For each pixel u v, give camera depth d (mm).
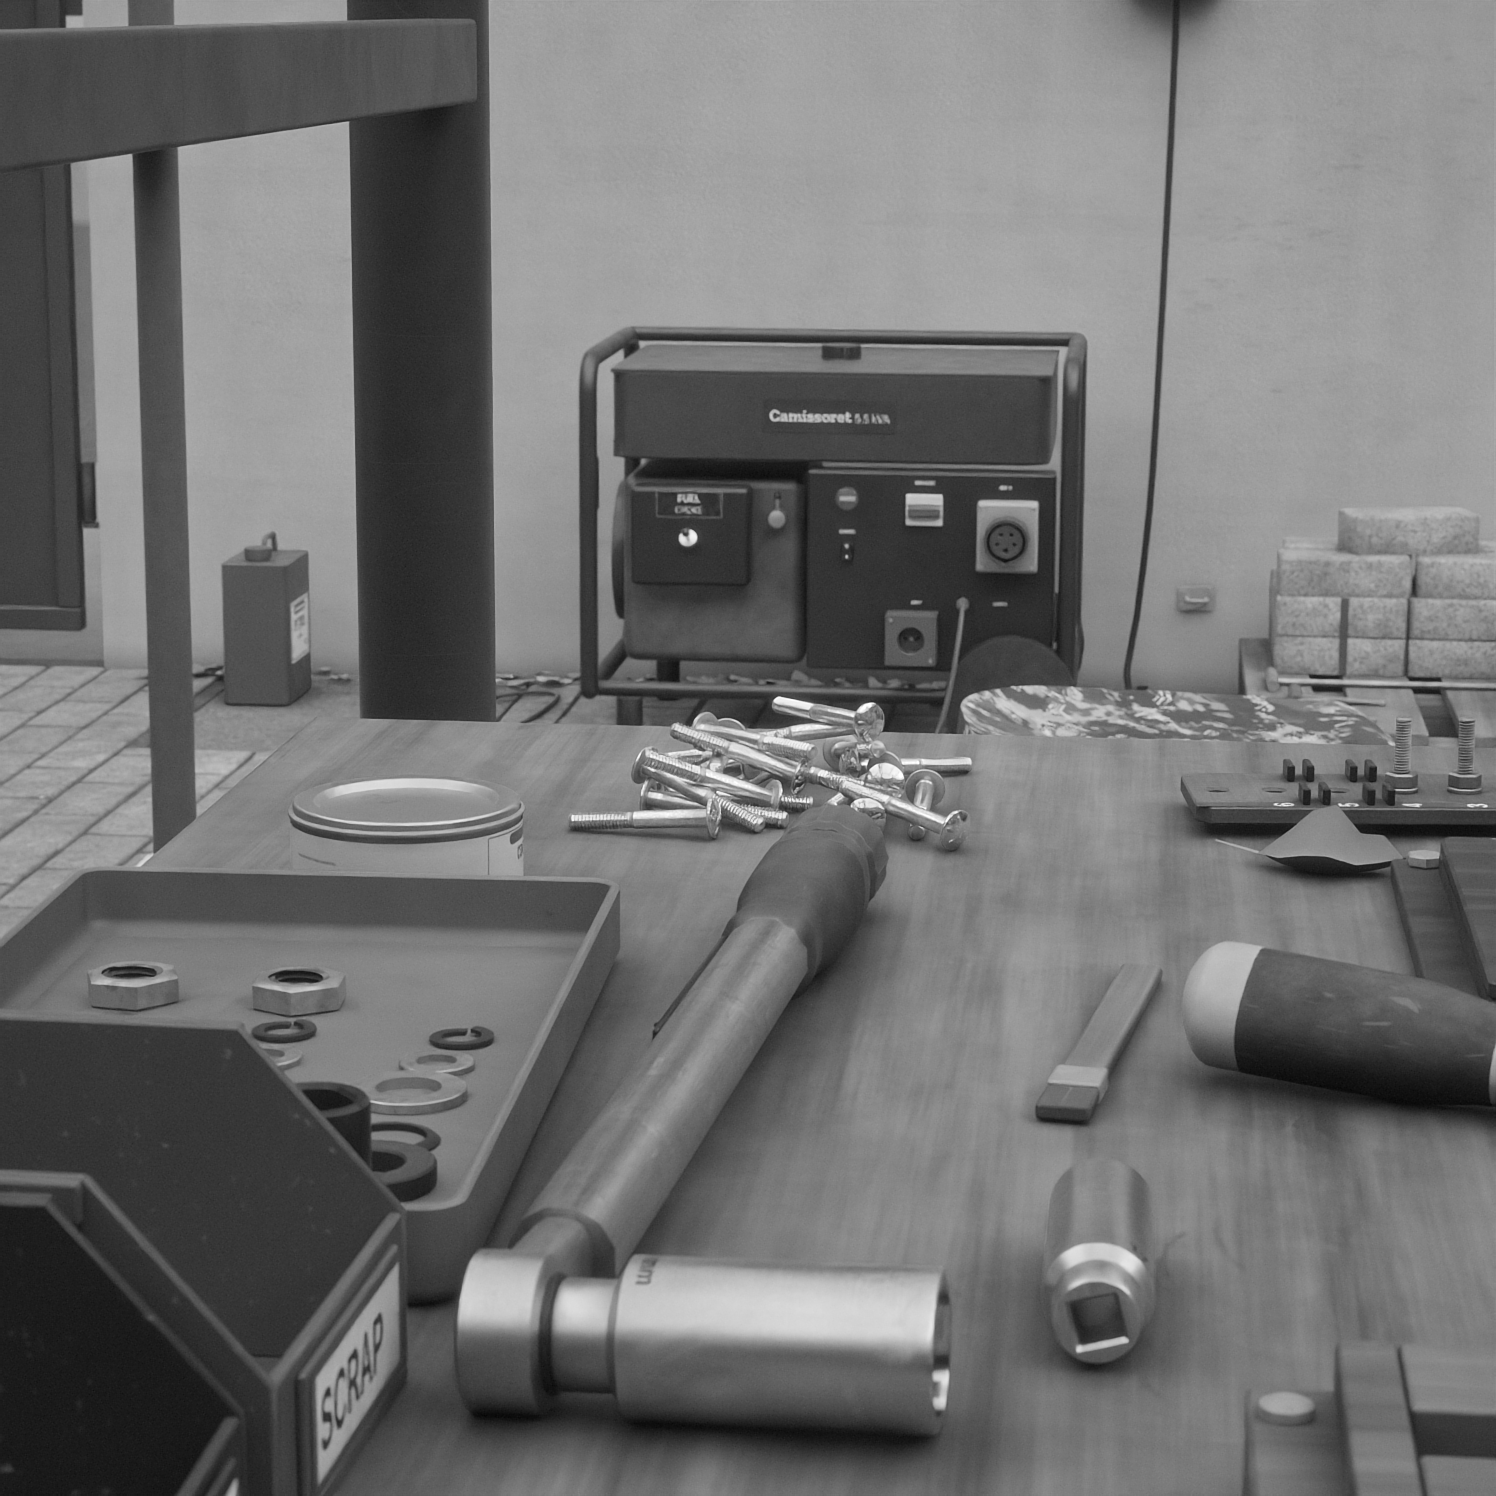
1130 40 5783
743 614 5495
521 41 5894
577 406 6006
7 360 6119
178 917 1082
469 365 1789
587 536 5402
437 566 1800
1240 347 5862
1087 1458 706
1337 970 936
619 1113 832
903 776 1243
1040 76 5811
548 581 6072
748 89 5868
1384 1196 861
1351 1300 792
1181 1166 883
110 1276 626
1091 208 5844
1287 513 5908
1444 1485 595
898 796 1243
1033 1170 879
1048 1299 761
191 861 1190
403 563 1799
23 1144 744
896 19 5818
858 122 5858
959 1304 789
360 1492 689
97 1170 743
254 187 5993
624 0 5861
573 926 1072
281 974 1012
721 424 5389
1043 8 5788
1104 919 1119
